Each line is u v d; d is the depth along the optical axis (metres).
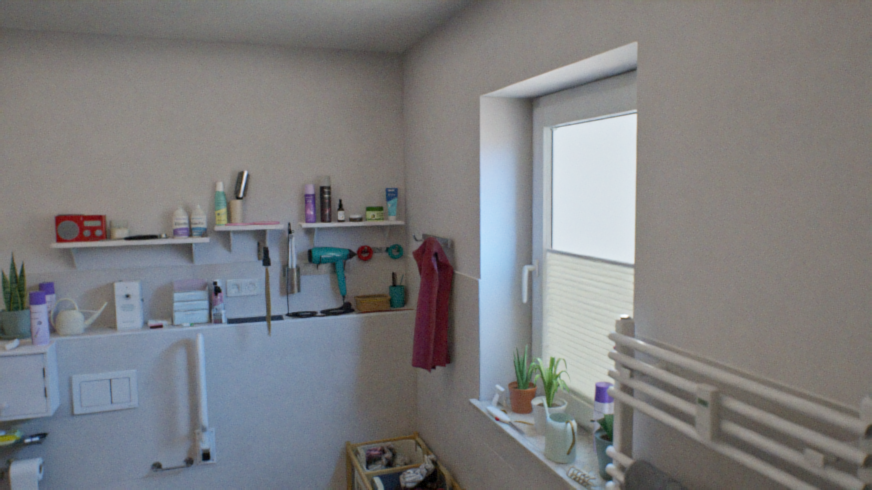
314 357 2.927
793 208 1.048
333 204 3.092
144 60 2.757
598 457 1.721
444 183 2.646
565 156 2.161
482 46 2.220
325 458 2.986
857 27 0.930
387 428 3.079
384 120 3.143
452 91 2.514
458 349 2.543
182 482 2.774
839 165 0.967
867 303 0.934
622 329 1.371
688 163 1.278
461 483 2.574
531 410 2.228
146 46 2.755
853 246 0.951
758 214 1.117
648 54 1.380
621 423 1.390
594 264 1.997
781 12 1.053
